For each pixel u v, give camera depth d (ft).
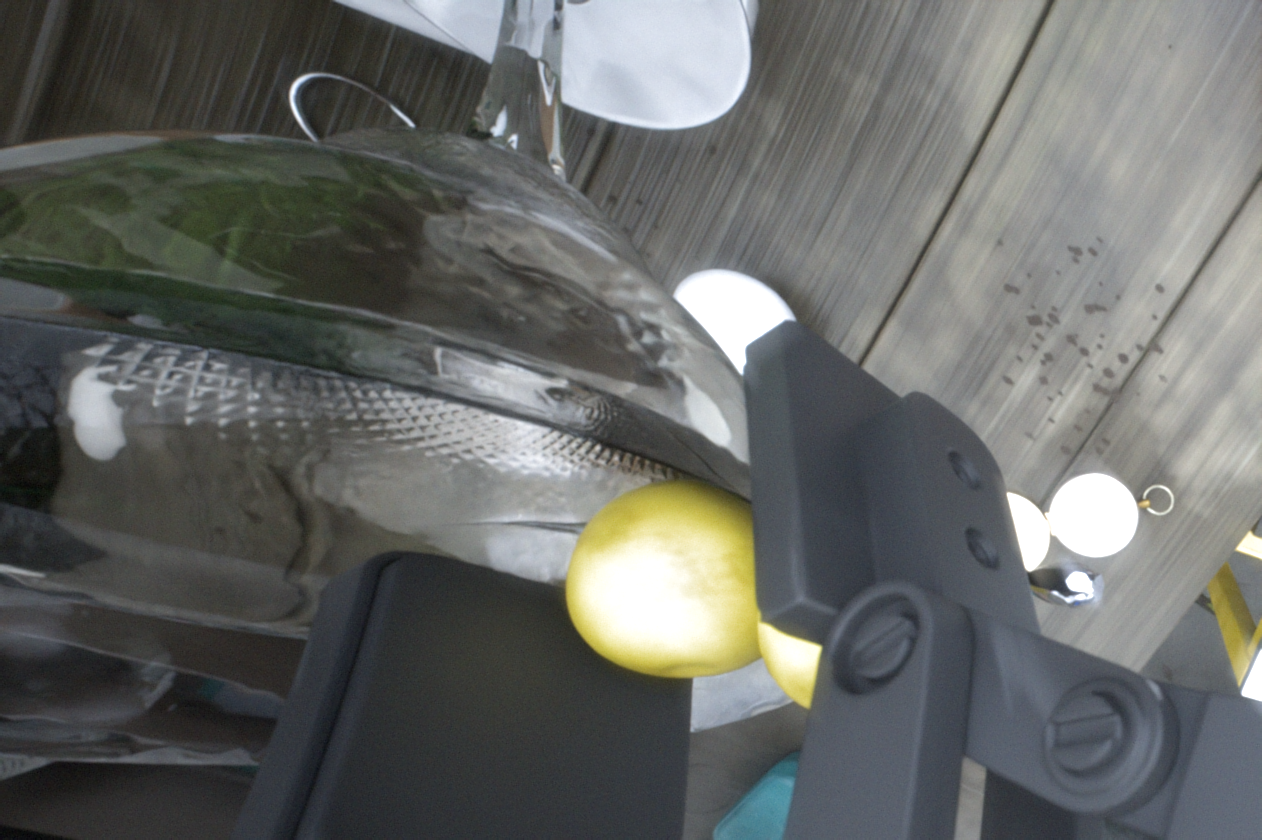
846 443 0.273
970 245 1.210
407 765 0.290
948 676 0.207
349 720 0.286
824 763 0.203
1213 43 1.160
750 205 1.166
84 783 3.050
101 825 2.988
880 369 1.258
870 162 1.162
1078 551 1.378
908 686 0.201
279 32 1.080
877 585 0.221
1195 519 1.413
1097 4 1.130
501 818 0.302
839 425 0.275
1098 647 1.485
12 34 1.074
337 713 0.290
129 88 1.092
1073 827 0.248
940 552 0.247
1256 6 1.153
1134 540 1.413
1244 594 4.520
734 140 1.140
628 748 0.348
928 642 0.204
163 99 1.096
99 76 1.087
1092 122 1.174
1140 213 1.221
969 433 0.313
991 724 0.208
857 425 0.285
